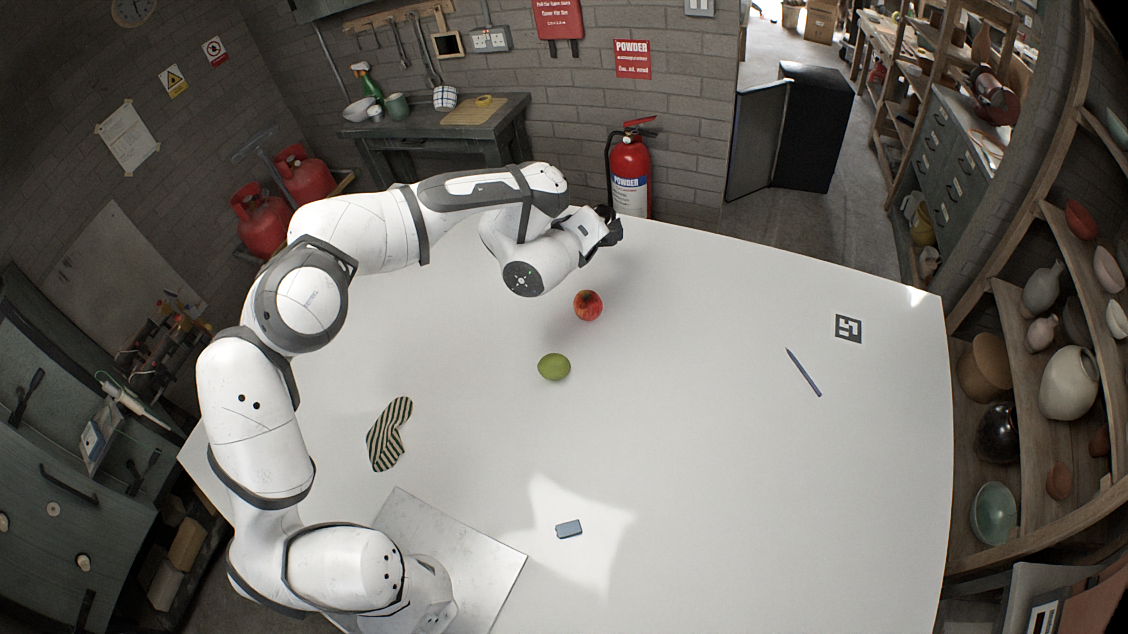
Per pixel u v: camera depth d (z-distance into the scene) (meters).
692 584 0.643
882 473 0.668
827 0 3.345
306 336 0.386
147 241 1.505
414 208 0.518
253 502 0.367
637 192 1.455
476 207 0.561
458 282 1.178
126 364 1.288
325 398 1.019
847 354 0.838
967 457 0.970
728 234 2.153
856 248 1.948
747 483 0.730
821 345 0.866
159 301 1.414
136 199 1.413
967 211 1.108
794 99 1.827
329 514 0.827
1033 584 0.419
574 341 0.996
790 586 0.598
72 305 1.190
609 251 1.149
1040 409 0.668
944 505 0.586
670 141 1.394
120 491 0.906
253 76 1.773
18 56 0.546
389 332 1.113
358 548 0.408
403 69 1.577
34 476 0.594
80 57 0.882
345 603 0.383
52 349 0.727
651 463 0.794
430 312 1.129
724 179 1.416
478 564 0.718
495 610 0.662
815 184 2.181
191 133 1.577
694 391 0.867
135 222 1.440
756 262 1.042
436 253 1.270
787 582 0.603
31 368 0.659
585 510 0.762
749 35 4.066
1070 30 0.294
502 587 0.686
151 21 1.131
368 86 1.614
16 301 0.639
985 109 1.086
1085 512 0.319
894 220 1.962
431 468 0.864
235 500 0.372
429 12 1.288
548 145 1.641
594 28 1.164
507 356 1.003
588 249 0.748
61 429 0.765
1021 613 0.396
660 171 1.517
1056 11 0.304
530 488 0.806
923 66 1.687
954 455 0.995
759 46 3.813
